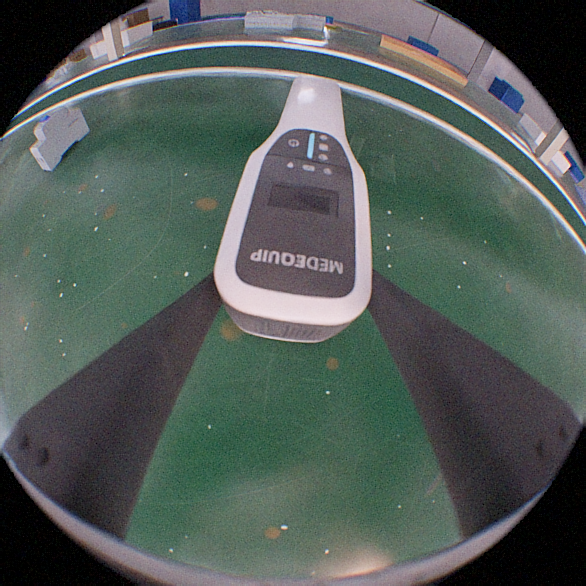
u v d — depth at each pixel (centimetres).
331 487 11.5
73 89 31.4
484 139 28.7
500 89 175.1
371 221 17.8
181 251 15.7
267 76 26.4
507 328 15.8
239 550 9.3
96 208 16.6
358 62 34.1
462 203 20.1
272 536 10.0
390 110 25.5
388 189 19.2
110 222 16.2
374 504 11.0
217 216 16.8
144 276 14.9
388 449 12.4
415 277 16.5
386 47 48.3
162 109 22.2
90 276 14.6
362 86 27.9
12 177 18.7
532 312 16.8
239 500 10.8
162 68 29.1
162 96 23.7
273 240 9.9
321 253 9.9
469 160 23.9
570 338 16.4
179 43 35.6
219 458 11.7
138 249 15.5
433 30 318.2
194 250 15.8
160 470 10.9
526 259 19.1
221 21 58.7
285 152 11.8
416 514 10.6
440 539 9.3
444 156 22.9
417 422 13.1
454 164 22.7
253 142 20.0
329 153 12.1
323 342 14.5
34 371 11.5
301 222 10.3
